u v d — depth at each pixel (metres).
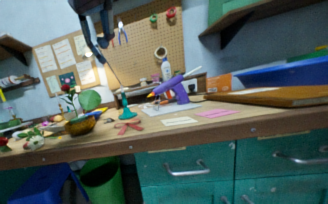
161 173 0.291
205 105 0.343
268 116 0.186
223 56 0.731
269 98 0.218
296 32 0.655
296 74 0.378
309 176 0.246
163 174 0.291
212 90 0.525
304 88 0.242
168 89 0.388
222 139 0.199
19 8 0.801
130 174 1.078
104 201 0.556
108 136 0.268
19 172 0.792
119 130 0.294
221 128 0.194
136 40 0.747
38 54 0.865
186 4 0.681
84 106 0.372
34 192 0.557
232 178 0.270
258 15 0.591
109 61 0.805
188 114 0.294
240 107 0.257
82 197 0.942
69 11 0.768
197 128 0.203
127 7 0.721
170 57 0.750
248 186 0.270
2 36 0.676
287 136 0.229
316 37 0.650
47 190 0.552
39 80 0.925
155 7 0.686
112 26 0.203
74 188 1.065
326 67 0.332
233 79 0.760
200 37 0.718
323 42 0.652
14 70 0.936
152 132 0.232
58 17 0.786
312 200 0.266
